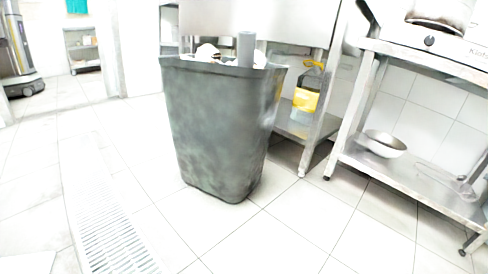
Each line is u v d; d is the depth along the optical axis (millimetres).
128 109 1371
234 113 487
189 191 734
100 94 1653
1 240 354
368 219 744
